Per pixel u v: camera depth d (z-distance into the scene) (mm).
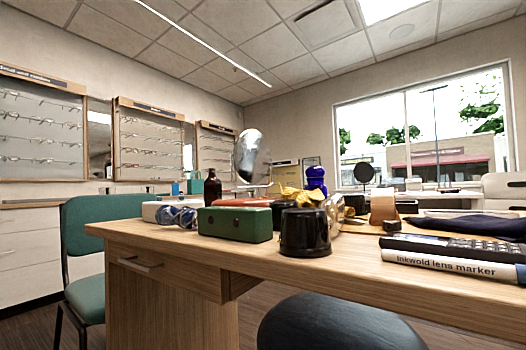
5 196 1728
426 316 165
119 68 2452
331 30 2231
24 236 1544
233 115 3959
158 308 724
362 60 2801
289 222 253
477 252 204
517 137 2138
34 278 1574
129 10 1892
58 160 1976
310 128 3399
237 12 1960
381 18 2103
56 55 2021
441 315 160
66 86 1969
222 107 3742
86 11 1883
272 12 1976
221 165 3619
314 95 3362
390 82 2770
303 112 3469
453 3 1958
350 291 197
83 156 2126
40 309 1617
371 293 187
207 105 3472
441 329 1218
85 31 2111
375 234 338
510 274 162
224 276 361
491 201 1440
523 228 263
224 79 3138
